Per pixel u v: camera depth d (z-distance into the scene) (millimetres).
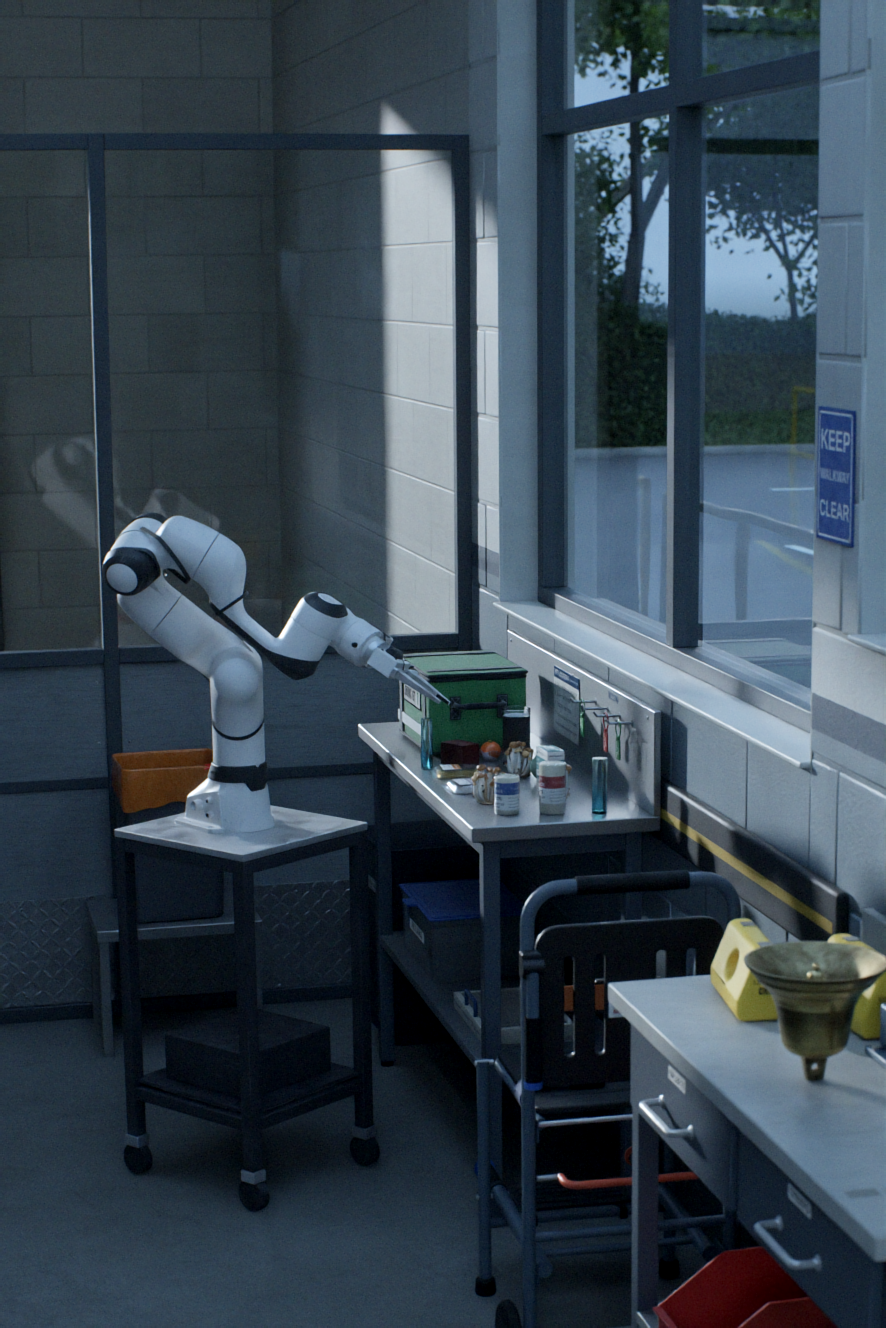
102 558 6318
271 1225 5114
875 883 3982
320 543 8856
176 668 6441
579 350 28378
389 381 7513
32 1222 5121
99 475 6275
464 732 5593
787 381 29288
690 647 5279
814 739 4211
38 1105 5851
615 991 3853
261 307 9553
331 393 8484
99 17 9171
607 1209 4794
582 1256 4954
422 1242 5026
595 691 5345
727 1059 3509
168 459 9572
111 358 9437
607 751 5174
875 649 3879
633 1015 3763
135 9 9200
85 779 6427
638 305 30176
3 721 6346
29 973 6491
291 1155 5524
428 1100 5896
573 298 6210
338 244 8215
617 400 28711
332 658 6548
